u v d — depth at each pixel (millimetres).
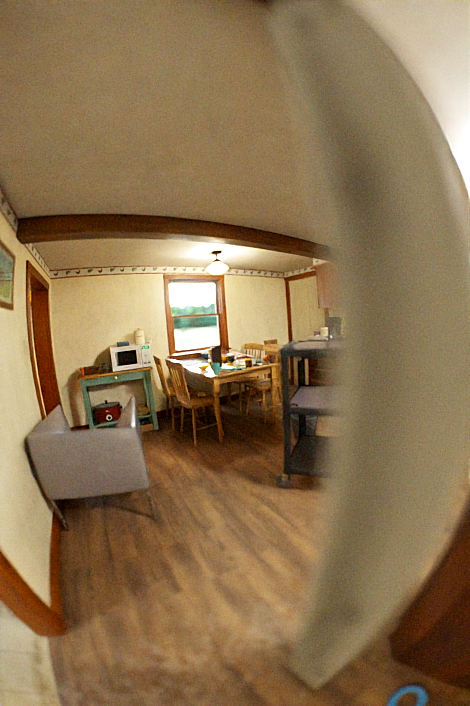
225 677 336
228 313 3830
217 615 660
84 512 1295
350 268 213
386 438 196
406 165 140
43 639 281
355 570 216
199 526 1293
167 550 1072
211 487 1725
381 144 151
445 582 292
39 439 1017
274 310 4341
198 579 878
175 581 853
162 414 3294
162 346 3280
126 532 1179
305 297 4094
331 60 147
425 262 151
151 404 2838
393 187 157
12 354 1099
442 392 150
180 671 348
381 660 286
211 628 586
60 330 2515
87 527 1153
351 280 215
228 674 351
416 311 165
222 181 1298
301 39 159
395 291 178
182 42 338
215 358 2671
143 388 3151
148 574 877
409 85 101
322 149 206
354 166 182
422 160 127
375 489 204
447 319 143
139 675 289
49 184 900
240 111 710
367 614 184
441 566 351
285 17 153
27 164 668
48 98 380
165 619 612
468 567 242
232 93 603
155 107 622
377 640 391
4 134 418
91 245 1991
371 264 194
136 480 1254
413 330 169
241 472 1920
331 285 235
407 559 159
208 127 799
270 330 4309
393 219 166
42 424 1192
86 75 360
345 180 195
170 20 242
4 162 567
